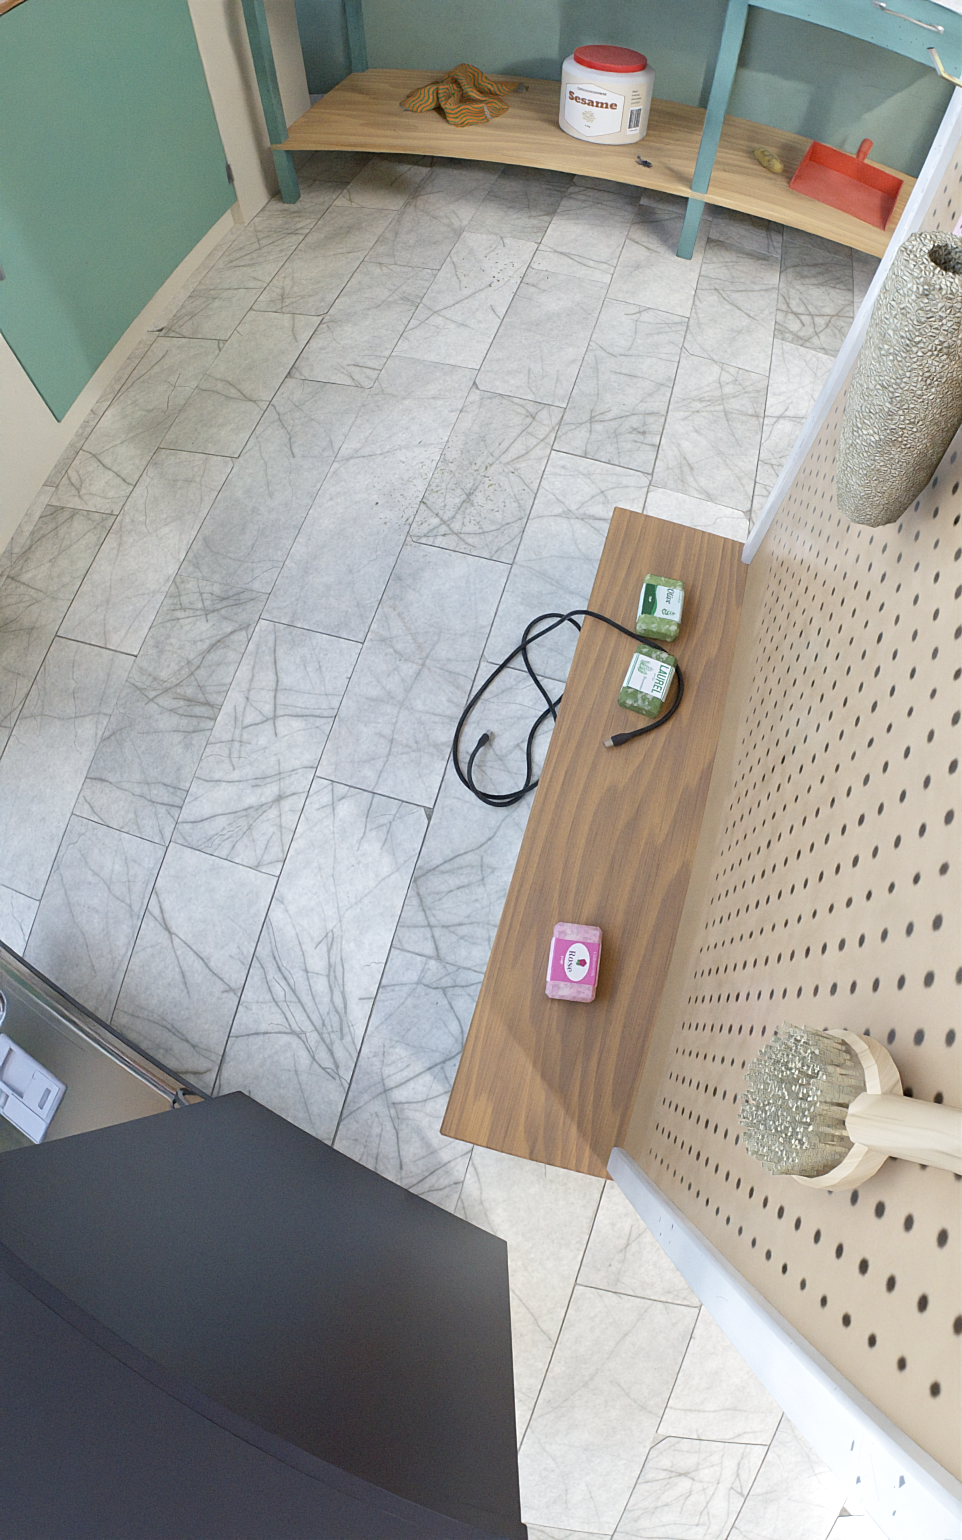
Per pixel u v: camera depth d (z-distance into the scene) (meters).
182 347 1.270
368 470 1.175
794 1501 0.745
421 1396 0.400
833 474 0.636
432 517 1.148
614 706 0.932
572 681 0.940
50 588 1.114
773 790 0.619
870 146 1.203
